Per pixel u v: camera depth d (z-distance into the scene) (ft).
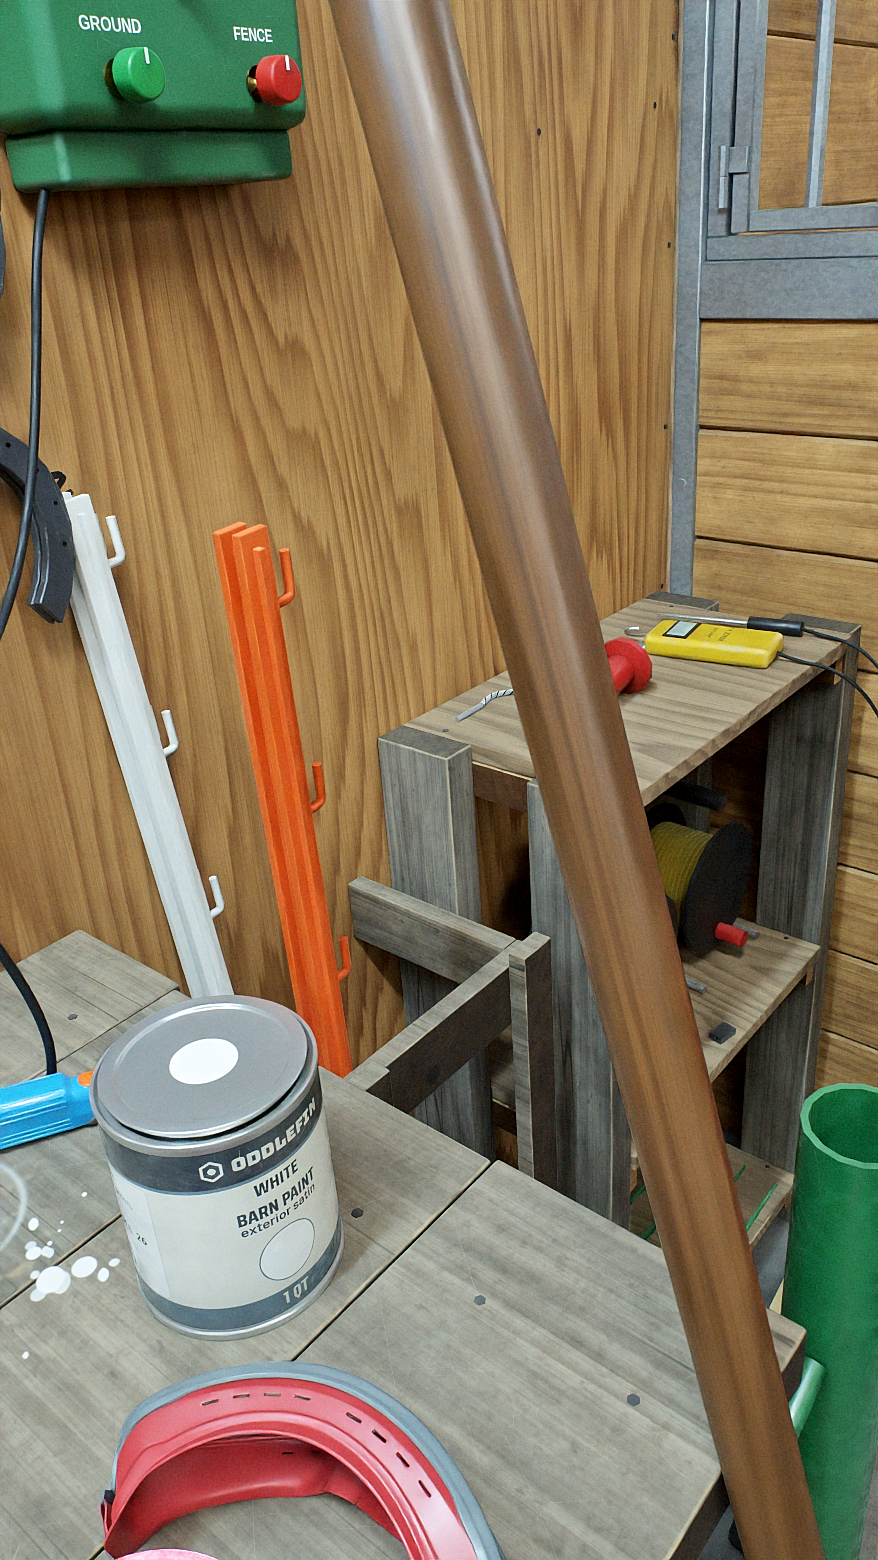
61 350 2.529
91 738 2.836
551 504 1.143
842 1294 2.861
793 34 4.613
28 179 2.308
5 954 2.128
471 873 3.739
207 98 2.380
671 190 4.203
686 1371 1.702
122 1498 1.427
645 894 1.259
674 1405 1.656
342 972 2.809
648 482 4.575
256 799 3.324
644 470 4.529
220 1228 1.695
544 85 3.534
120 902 3.030
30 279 2.436
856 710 4.609
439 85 1.035
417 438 3.479
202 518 2.934
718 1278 1.389
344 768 3.587
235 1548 1.516
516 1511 1.536
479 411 1.109
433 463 3.562
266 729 2.382
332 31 2.879
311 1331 1.805
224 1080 1.727
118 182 2.331
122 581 2.795
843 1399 3.029
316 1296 1.852
